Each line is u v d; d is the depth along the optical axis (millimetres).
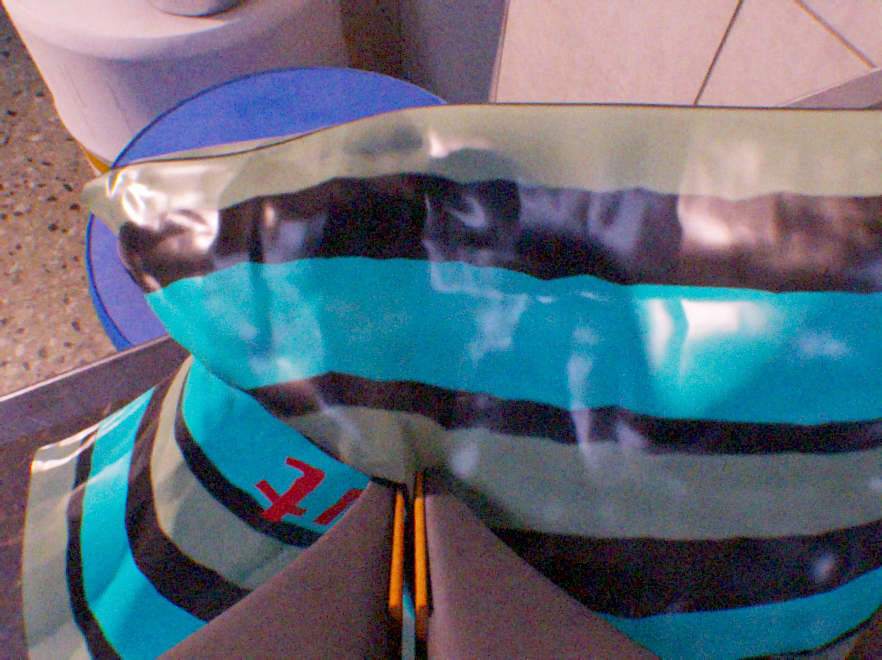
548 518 113
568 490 113
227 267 114
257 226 116
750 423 106
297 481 133
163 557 141
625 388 110
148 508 142
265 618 69
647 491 110
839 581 122
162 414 149
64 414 187
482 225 115
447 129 116
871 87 264
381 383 107
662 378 108
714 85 483
